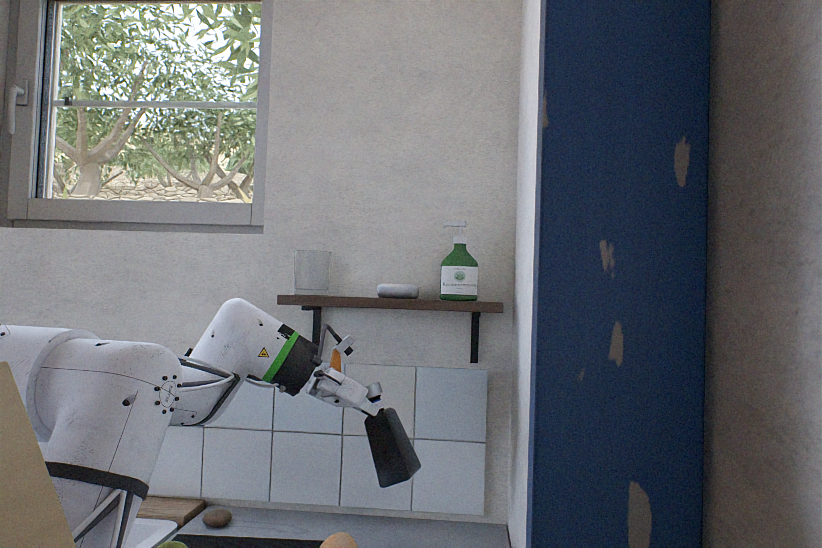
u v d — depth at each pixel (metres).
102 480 0.606
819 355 0.186
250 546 1.176
